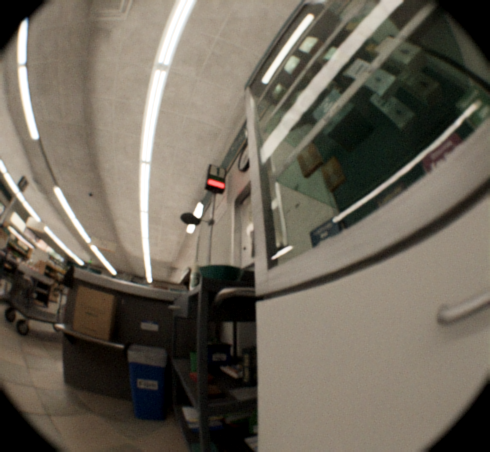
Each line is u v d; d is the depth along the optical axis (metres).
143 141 2.155
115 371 0.738
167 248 6.300
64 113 1.595
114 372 0.730
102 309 0.788
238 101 2.054
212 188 1.846
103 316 0.770
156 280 11.553
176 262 7.723
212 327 1.266
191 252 6.597
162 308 1.167
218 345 0.780
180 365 0.656
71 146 2.193
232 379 0.524
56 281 4.537
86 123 1.922
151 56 1.361
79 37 0.716
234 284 0.488
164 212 4.274
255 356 0.553
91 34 0.777
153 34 1.113
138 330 0.995
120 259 7.874
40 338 0.808
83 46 0.865
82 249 7.045
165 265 8.221
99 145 2.352
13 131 1.201
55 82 1.071
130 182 3.272
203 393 0.294
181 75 1.667
